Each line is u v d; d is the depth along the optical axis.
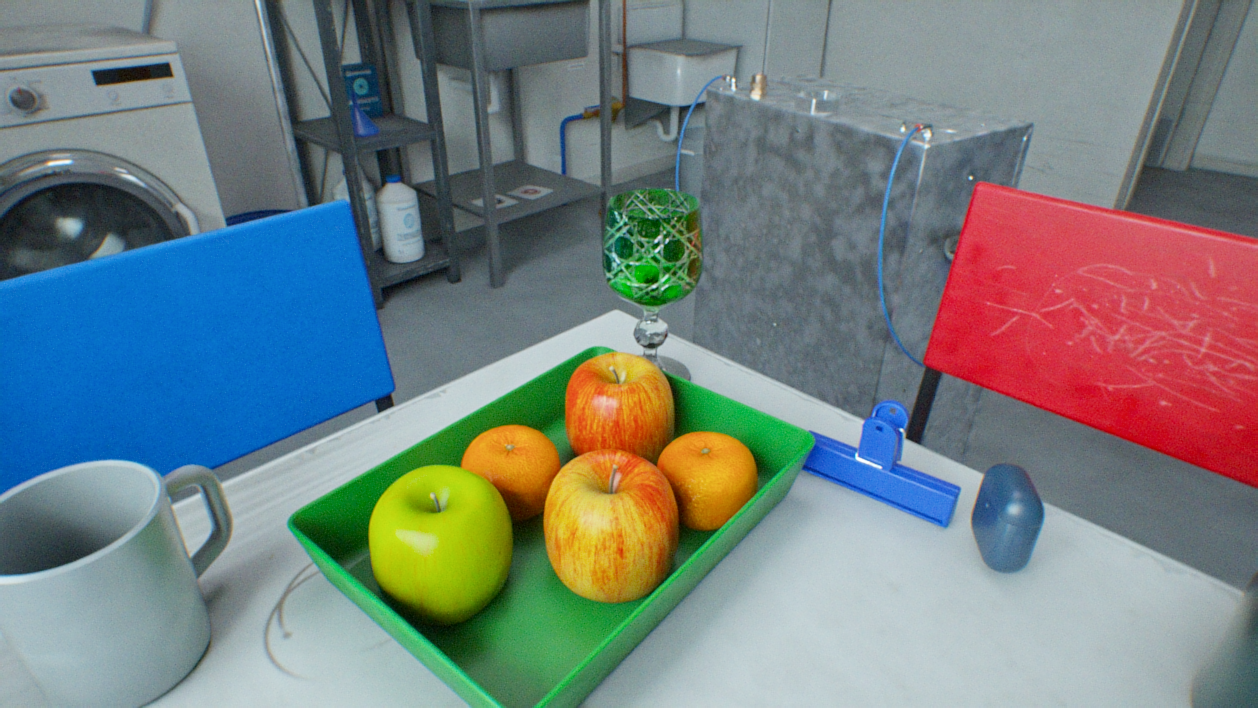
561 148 3.166
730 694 0.366
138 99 1.599
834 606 0.414
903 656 0.386
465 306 2.430
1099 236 0.778
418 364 2.112
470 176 2.862
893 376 1.146
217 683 0.371
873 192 1.043
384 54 2.512
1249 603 0.327
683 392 0.533
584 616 0.404
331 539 0.430
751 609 0.412
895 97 1.204
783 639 0.395
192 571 0.376
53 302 0.636
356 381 0.848
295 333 0.787
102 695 0.344
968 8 3.093
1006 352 0.869
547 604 0.411
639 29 3.279
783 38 3.254
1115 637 0.396
